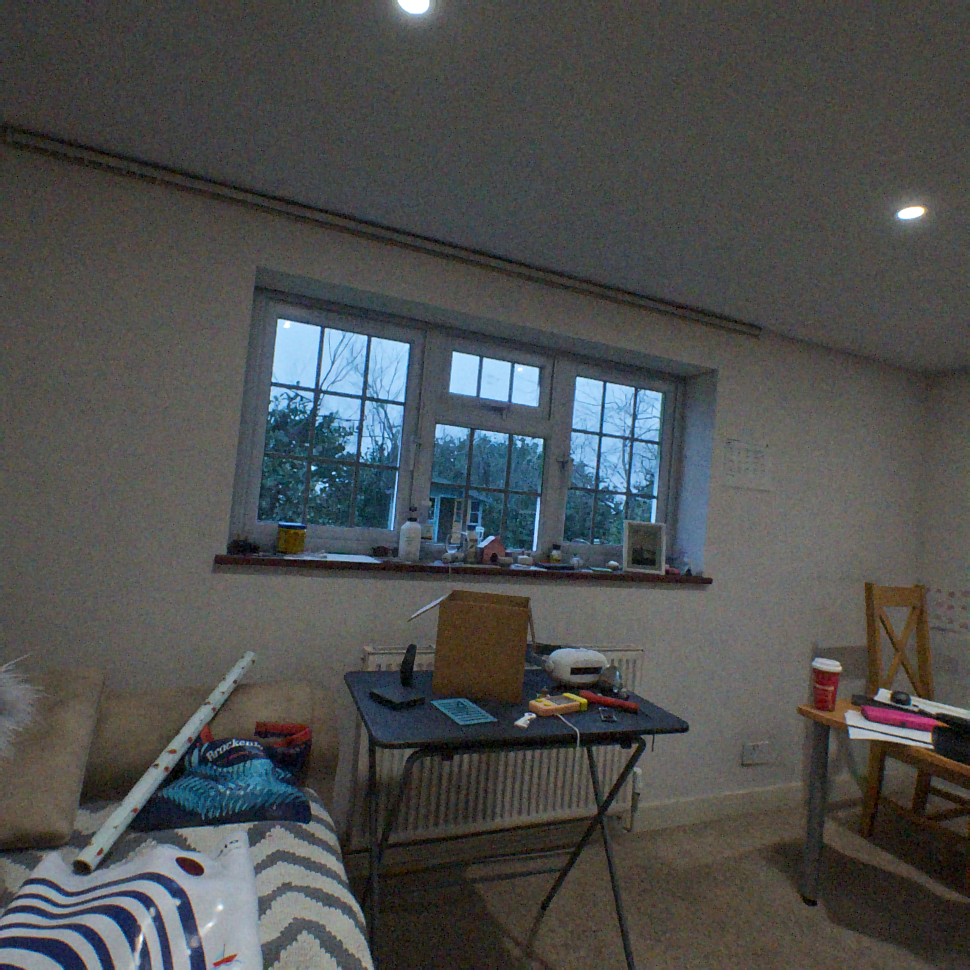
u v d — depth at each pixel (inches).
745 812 101.94
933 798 112.71
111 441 66.10
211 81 52.12
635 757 58.95
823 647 110.08
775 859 88.95
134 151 64.54
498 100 51.24
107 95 55.36
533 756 81.78
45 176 63.65
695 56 44.49
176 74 51.62
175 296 68.50
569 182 62.94
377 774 73.56
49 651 63.97
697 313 96.51
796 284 83.51
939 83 44.97
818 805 78.73
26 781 47.83
